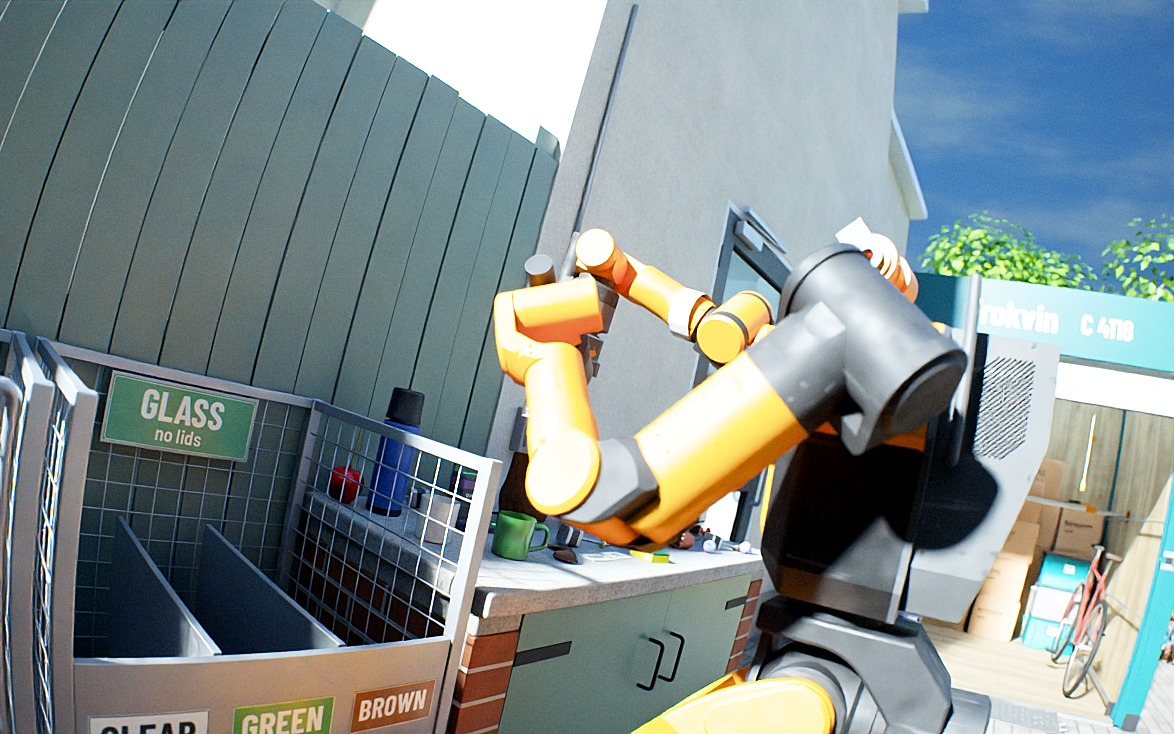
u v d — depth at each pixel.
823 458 0.602
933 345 0.428
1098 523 4.482
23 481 0.424
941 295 3.637
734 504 3.415
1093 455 4.919
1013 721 2.626
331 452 1.329
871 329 0.458
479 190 1.557
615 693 1.342
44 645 0.522
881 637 0.589
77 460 0.467
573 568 1.224
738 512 3.271
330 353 1.300
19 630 0.416
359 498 1.360
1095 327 3.040
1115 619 3.524
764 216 2.926
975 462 0.546
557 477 0.547
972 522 0.537
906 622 0.668
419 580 1.020
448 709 0.906
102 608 0.931
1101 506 4.783
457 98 1.448
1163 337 2.776
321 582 1.216
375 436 1.424
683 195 2.316
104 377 0.917
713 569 1.572
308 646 0.804
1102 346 3.000
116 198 0.883
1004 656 3.932
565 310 0.733
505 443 1.759
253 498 1.159
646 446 0.532
